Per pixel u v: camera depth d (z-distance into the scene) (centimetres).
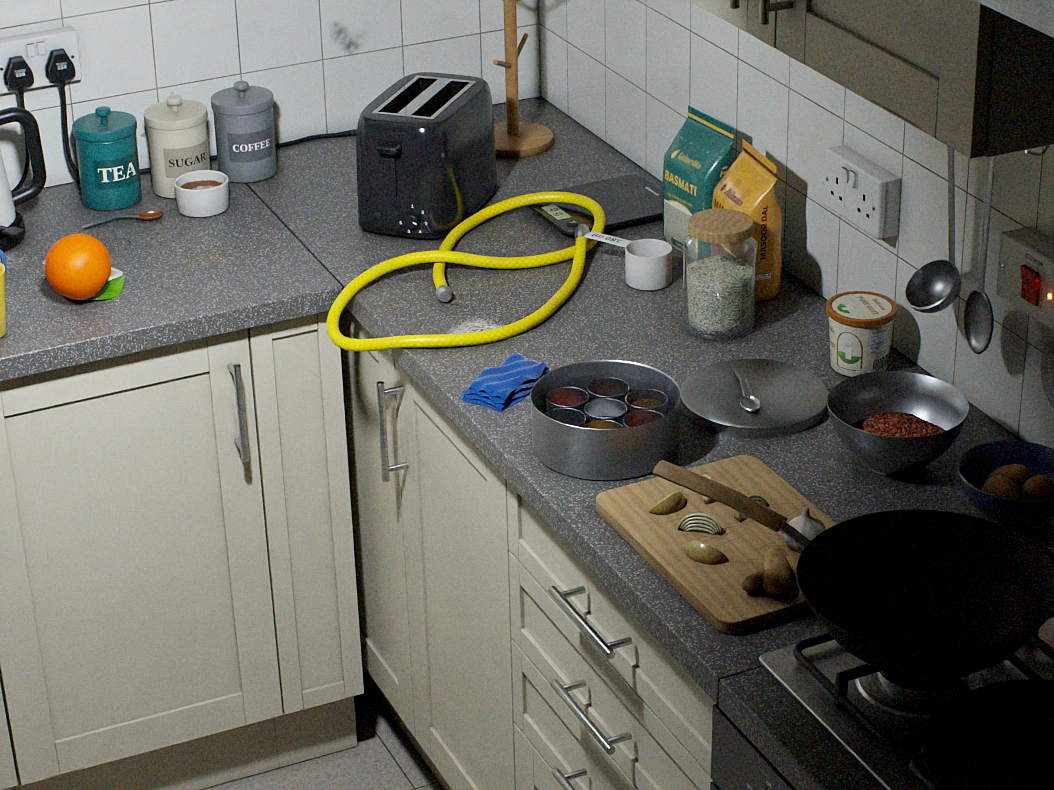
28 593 334.7
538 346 313.2
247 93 369.3
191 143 361.4
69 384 323.0
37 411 323.2
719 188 325.2
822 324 317.6
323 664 364.8
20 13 356.4
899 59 235.8
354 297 329.5
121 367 325.5
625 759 276.8
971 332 281.6
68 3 359.2
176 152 361.2
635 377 292.0
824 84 311.9
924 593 242.2
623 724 276.4
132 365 326.1
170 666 352.1
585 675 284.8
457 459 312.1
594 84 382.3
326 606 360.1
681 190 336.0
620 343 313.5
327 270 339.0
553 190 364.4
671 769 265.4
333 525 353.3
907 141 295.4
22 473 326.4
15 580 332.8
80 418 326.7
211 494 341.9
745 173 322.5
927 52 231.3
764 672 240.9
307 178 371.6
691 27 344.9
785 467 281.0
